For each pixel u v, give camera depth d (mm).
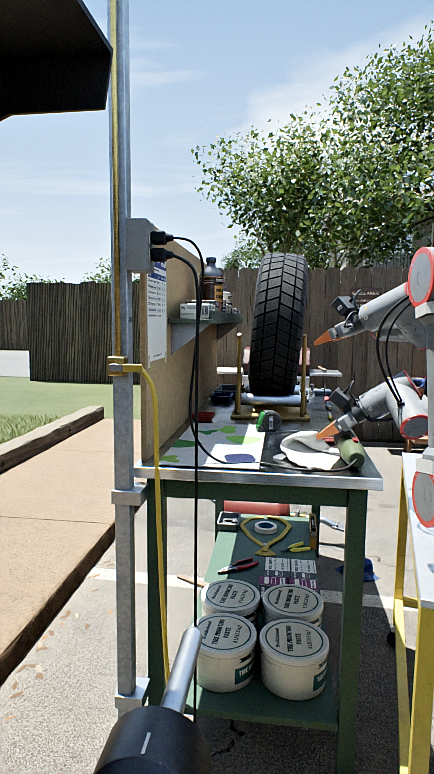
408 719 1365
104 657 1915
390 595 2369
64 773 1427
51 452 4450
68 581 2336
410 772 949
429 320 990
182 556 2737
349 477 1235
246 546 2408
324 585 2453
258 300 1854
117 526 1277
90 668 1855
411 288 1049
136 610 2226
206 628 1552
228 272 5349
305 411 1985
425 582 962
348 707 1341
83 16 652
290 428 1787
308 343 5334
